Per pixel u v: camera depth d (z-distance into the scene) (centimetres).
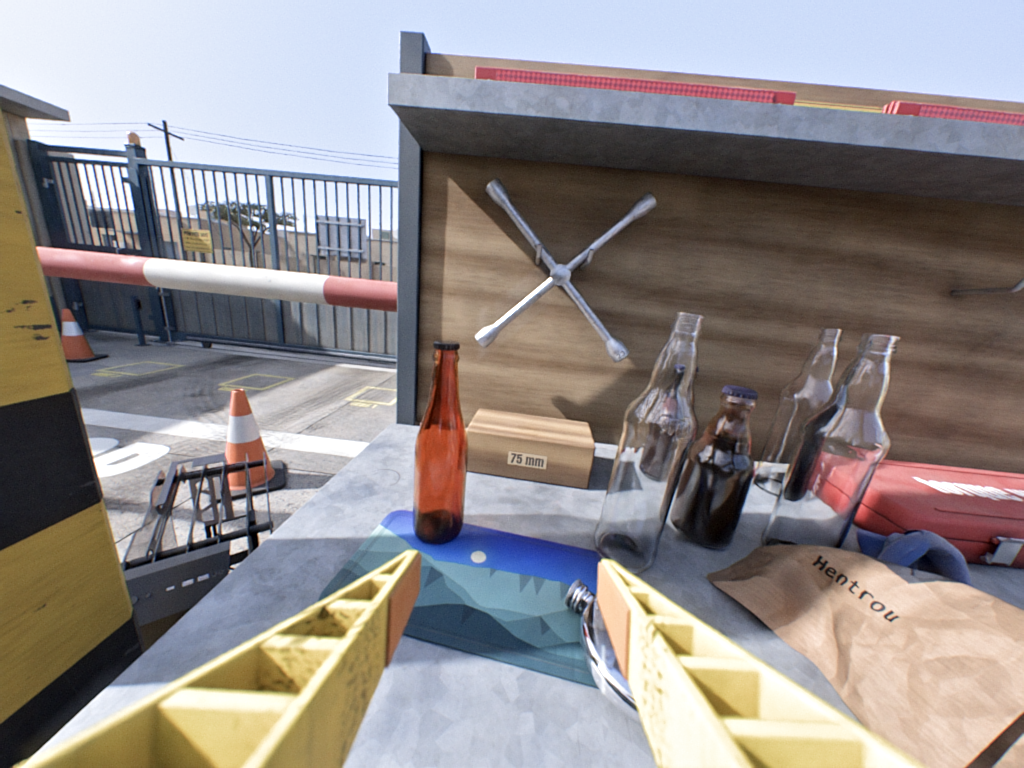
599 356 62.9
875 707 23.2
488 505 45.1
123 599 32.0
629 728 22.8
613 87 43.9
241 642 25.6
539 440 49.7
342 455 204.1
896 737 21.8
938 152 39.5
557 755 21.1
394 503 43.5
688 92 43.6
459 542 37.7
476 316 62.3
